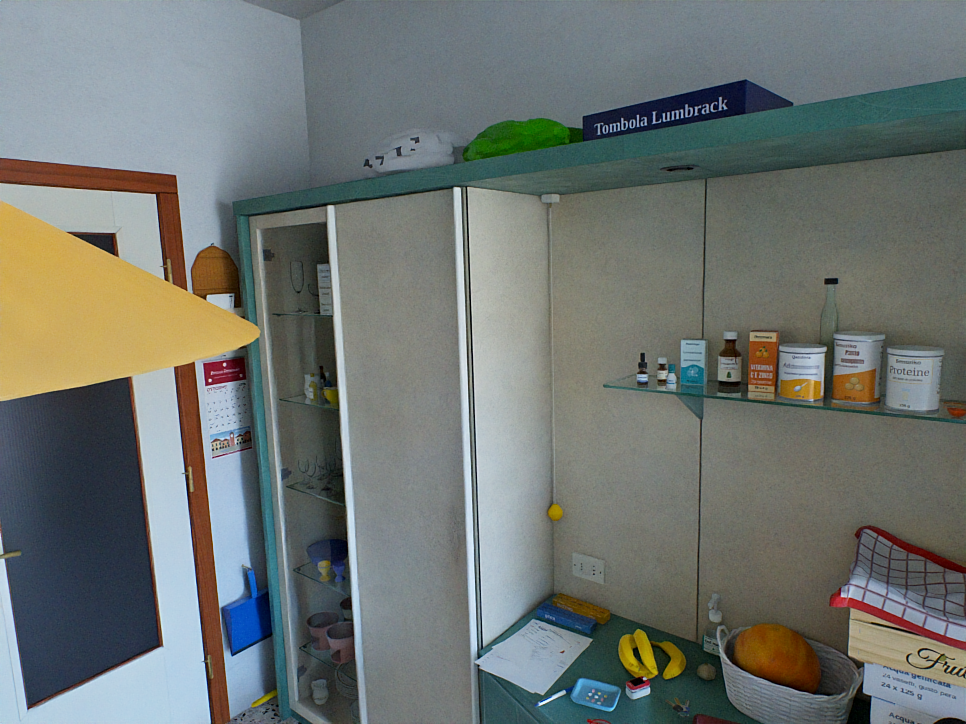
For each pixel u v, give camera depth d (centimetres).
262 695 270.7
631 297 184.9
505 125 153.9
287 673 256.1
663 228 176.2
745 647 156.3
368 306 195.8
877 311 147.0
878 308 146.8
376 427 201.1
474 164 158.0
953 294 137.8
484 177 156.6
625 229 183.2
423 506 192.4
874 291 146.9
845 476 155.9
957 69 133.9
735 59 160.6
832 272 151.7
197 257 234.6
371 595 214.5
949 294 138.2
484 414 180.6
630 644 174.3
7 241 30.7
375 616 214.6
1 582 194.5
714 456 175.8
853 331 144.5
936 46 135.5
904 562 140.5
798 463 162.3
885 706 130.0
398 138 176.6
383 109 239.8
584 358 197.5
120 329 28.7
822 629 164.1
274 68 255.3
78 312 28.0
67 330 26.4
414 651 204.3
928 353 127.4
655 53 173.0
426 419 186.5
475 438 178.1
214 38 235.3
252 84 248.4
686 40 167.5
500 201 179.8
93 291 30.7
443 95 220.9
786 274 158.1
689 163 141.6
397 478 198.1
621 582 200.0
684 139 125.0
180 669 241.6
